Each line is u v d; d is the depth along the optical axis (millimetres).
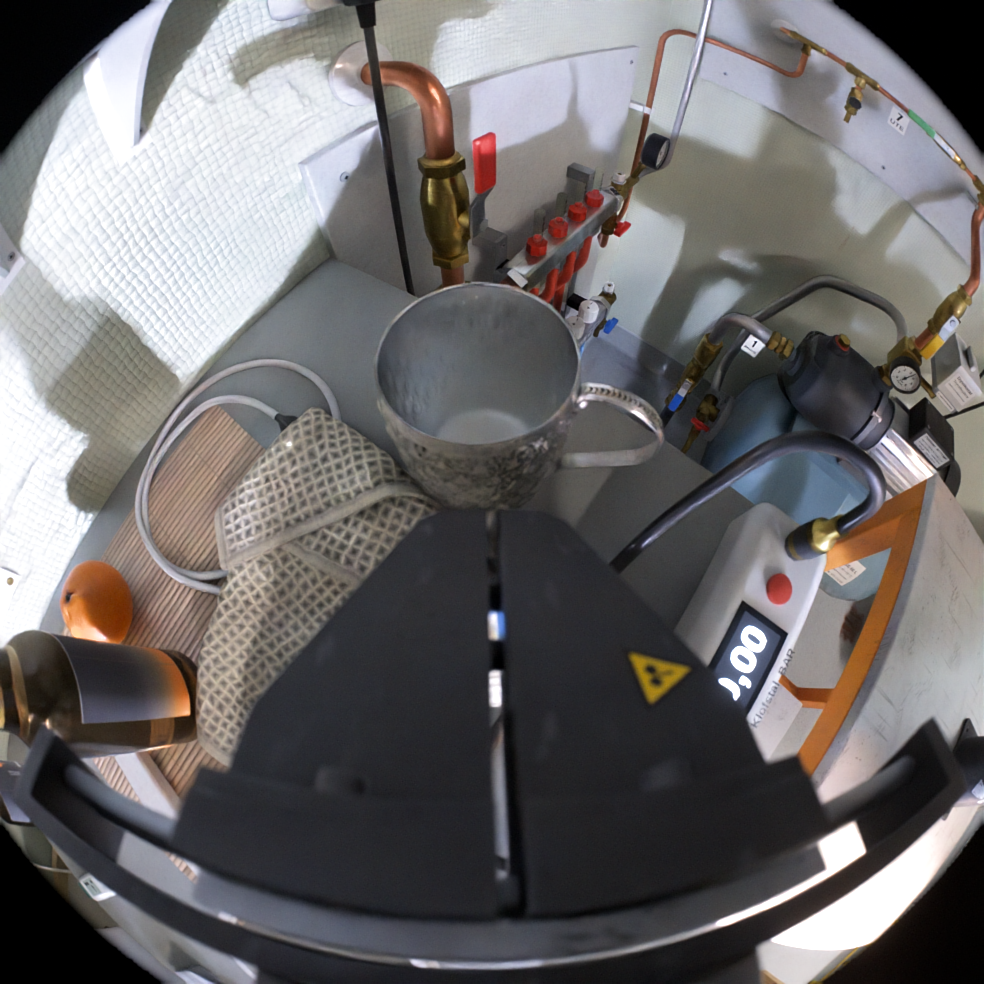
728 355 952
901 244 474
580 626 69
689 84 409
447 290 179
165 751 189
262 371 288
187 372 276
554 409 232
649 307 1127
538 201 535
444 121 225
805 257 682
